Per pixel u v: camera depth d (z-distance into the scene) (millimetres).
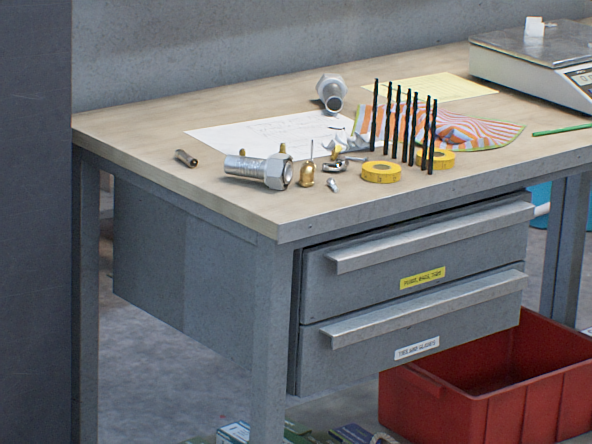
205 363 4202
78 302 3082
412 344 2884
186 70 3152
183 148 2871
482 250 2928
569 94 3147
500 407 3319
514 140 2998
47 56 2734
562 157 2955
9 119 2723
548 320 3616
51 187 2815
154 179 2791
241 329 2829
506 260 2978
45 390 2934
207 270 2869
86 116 3005
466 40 3607
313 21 3317
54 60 2745
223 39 3186
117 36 3029
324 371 2764
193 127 2978
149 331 4357
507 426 3353
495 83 3320
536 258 4944
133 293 3052
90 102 3034
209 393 4054
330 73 3142
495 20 3651
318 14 3320
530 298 4673
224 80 3217
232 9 3179
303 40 3315
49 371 2927
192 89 3174
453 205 2868
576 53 3220
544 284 4080
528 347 3672
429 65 3415
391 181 2761
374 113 2878
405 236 2765
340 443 3337
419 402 3397
